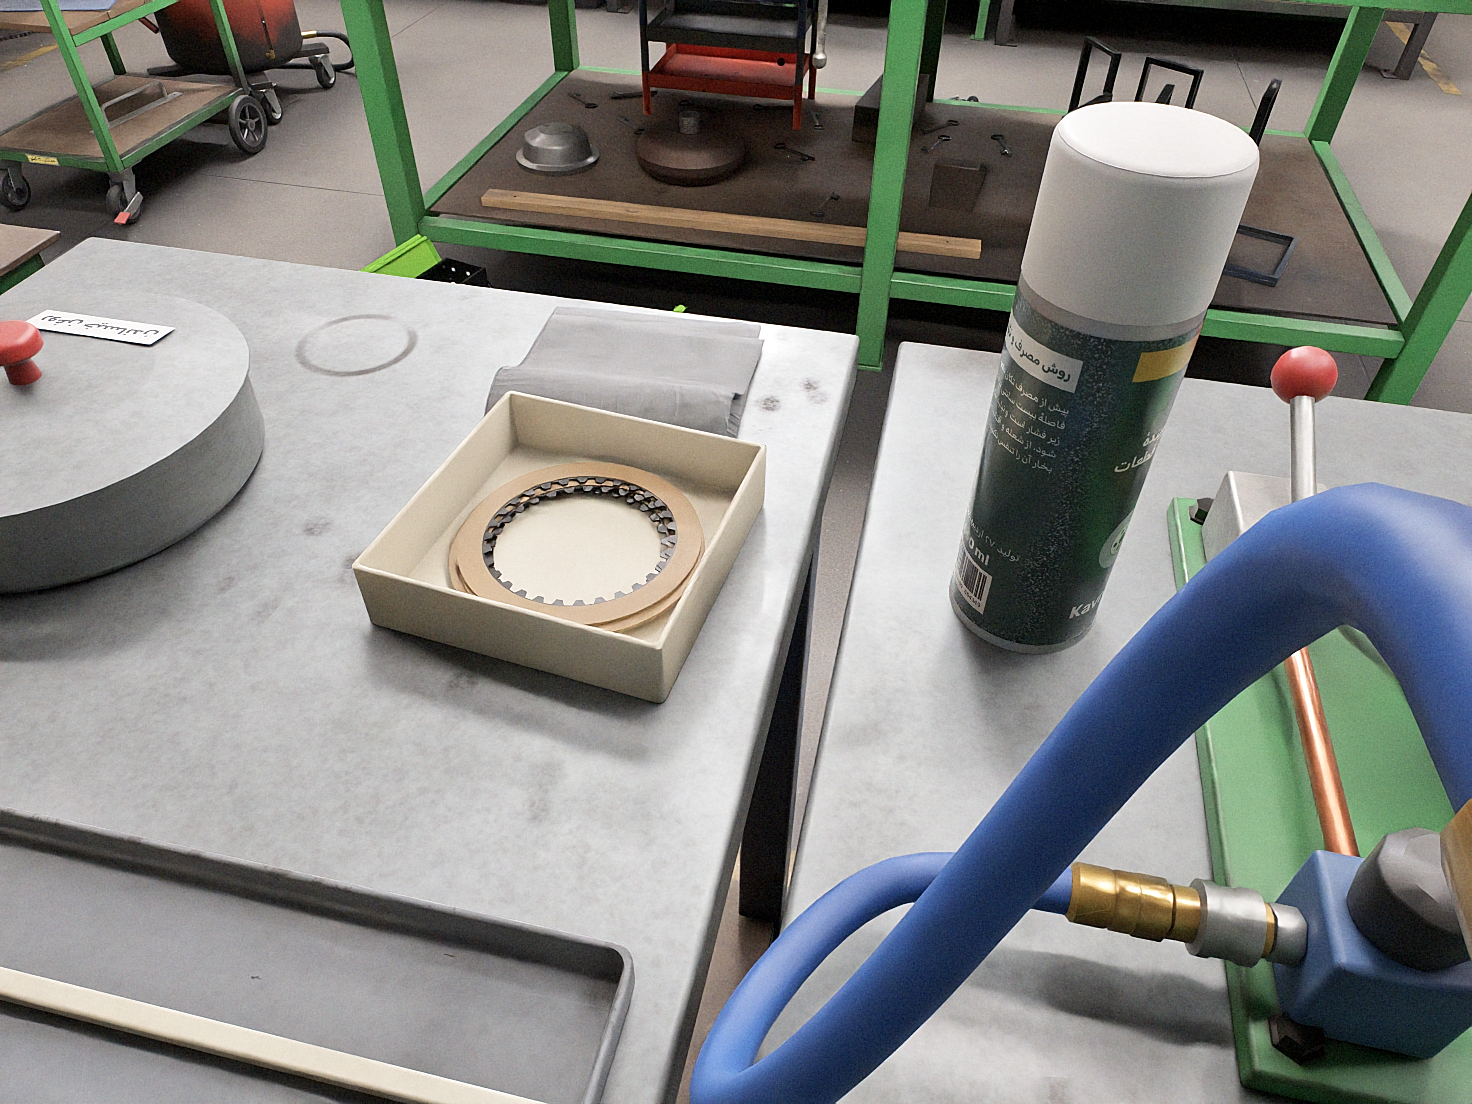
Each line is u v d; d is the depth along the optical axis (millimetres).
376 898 338
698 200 2314
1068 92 3504
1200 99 3475
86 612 451
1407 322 1935
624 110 2715
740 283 2483
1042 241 338
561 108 2718
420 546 470
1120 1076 315
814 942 318
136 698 416
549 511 501
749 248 2151
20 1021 319
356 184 2862
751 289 2462
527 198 2265
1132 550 492
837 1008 190
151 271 677
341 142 3079
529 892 357
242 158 2980
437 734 406
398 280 673
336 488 516
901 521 505
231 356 510
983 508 414
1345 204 2371
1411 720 404
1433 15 3512
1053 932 349
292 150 3028
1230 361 2261
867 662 437
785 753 849
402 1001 325
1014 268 2101
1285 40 3973
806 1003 330
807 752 1472
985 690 427
